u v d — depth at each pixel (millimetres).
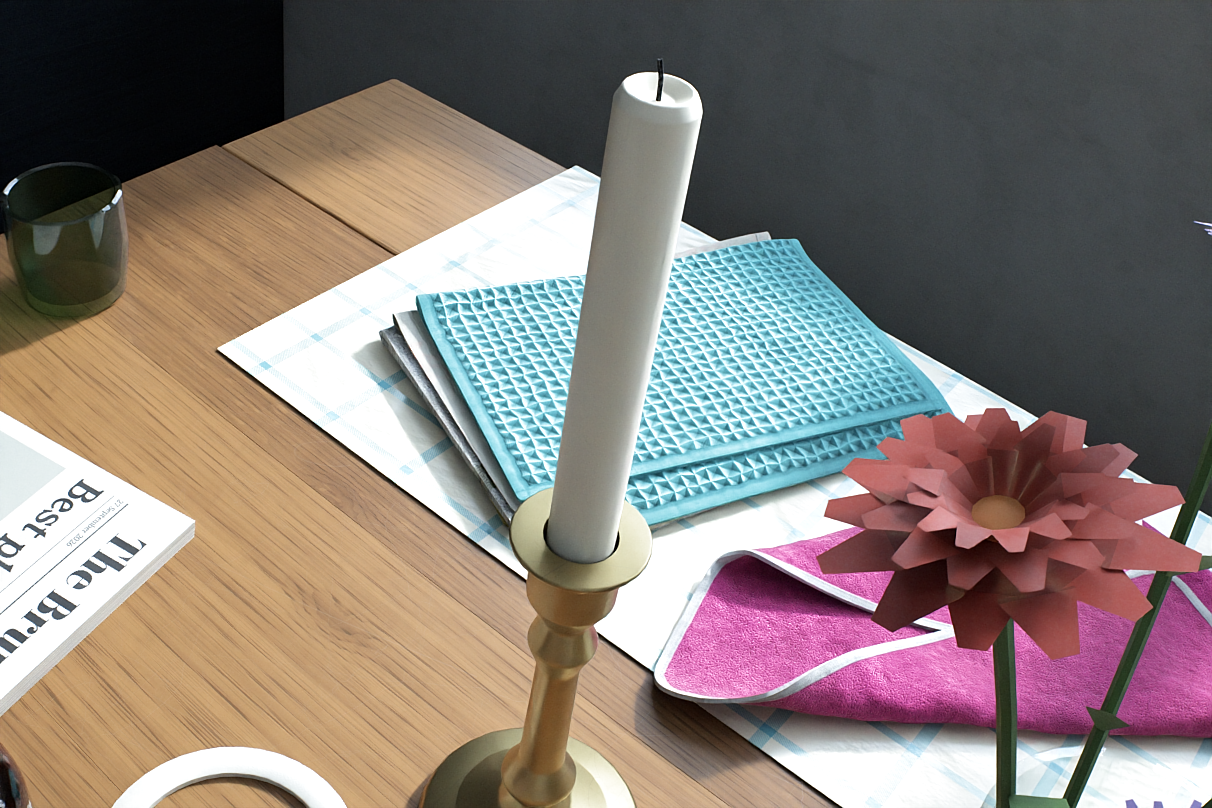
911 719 542
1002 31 1019
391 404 670
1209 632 604
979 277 1141
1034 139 1044
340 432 649
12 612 521
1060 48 992
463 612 571
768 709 548
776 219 1264
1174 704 557
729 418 670
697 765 524
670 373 693
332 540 594
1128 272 1041
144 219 775
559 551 375
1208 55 915
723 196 1295
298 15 1609
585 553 372
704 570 607
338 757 505
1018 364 1154
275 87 1682
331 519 604
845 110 1154
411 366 681
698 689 545
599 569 372
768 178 1247
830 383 704
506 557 598
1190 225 986
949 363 1205
